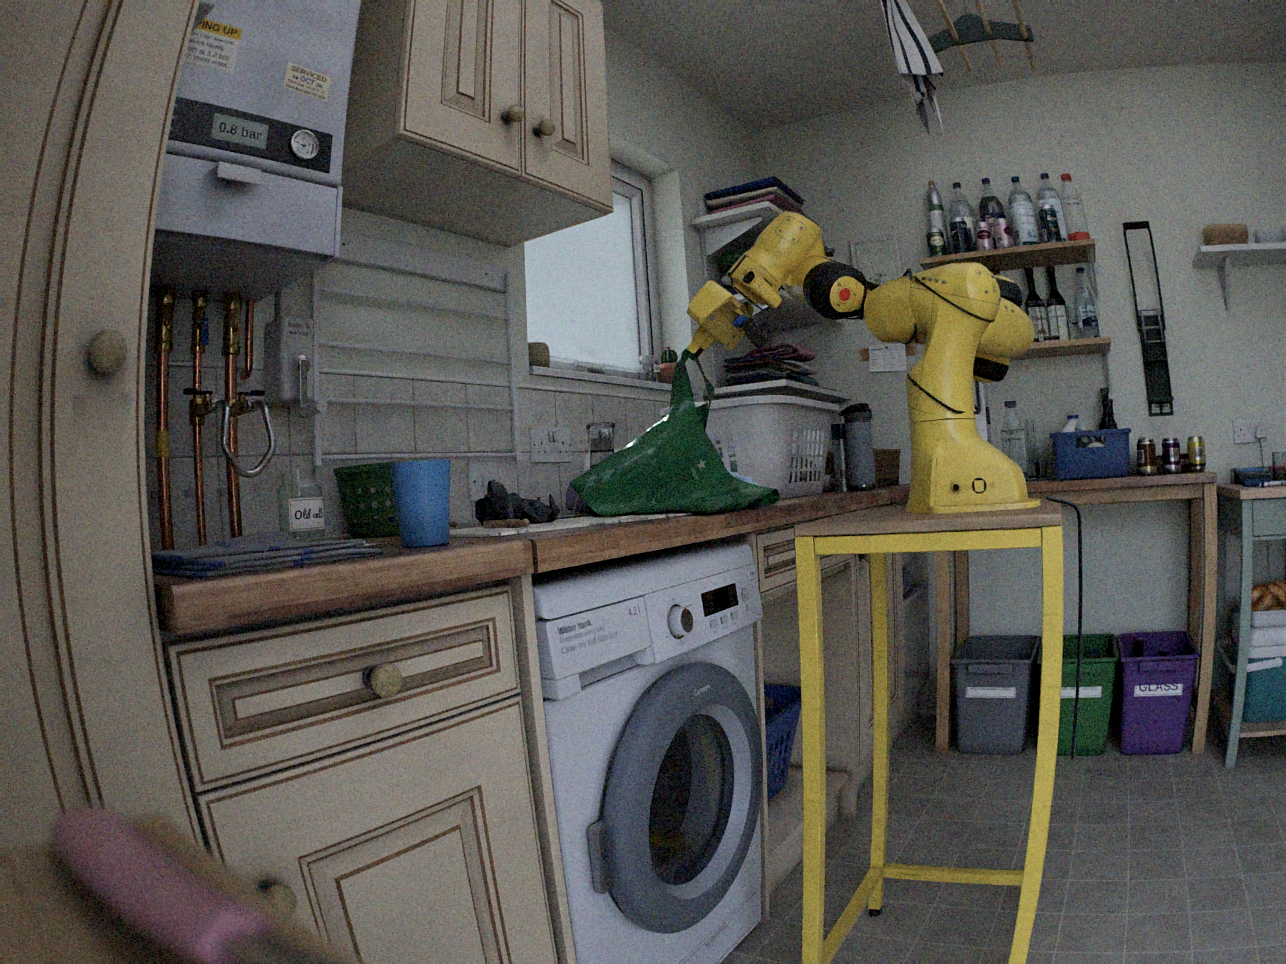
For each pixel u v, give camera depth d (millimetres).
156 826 117
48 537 446
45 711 428
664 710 1076
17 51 363
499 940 832
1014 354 1264
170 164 757
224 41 794
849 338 2888
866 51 2304
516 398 1711
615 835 979
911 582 2664
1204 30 1713
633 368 2429
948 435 1099
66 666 450
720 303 1227
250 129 855
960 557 2643
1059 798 1823
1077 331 2394
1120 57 2064
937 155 2619
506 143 1285
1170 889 1204
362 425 1389
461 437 1612
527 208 1497
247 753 588
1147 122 2126
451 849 785
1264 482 1665
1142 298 2241
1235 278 2019
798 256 1267
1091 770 1957
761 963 1303
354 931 653
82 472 473
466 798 819
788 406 1859
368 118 1122
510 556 856
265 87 868
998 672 2207
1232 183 1968
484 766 842
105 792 459
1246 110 1871
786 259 1261
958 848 1669
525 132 1331
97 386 485
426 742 773
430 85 1120
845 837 1843
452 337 1596
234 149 837
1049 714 882
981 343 1194
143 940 76
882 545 1000
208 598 541
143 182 505
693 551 1293
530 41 1339
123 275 499
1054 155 2361
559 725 953
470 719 833
